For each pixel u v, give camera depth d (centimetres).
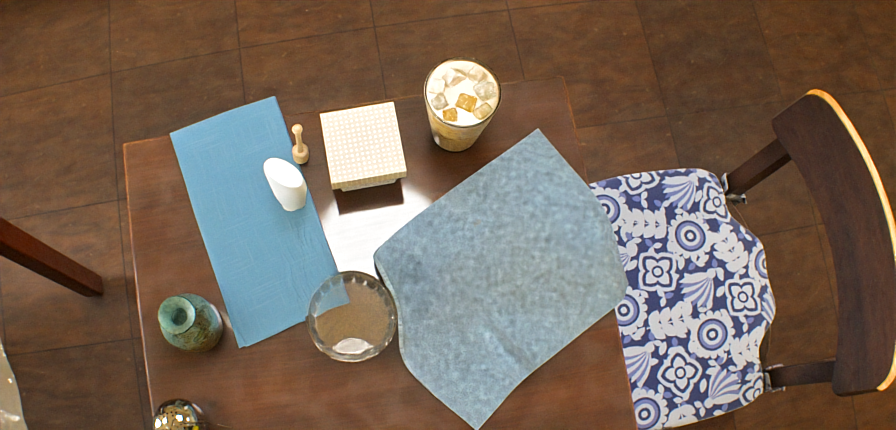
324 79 191.3
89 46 190.4
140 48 190.8
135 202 111.7
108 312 177.0
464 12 196.8
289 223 112.0
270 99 116.3
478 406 107.9
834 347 183.8
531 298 111.4
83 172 183.5
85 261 179.1
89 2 192.9
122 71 189.4
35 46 189.8
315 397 107.5
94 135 185.6
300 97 190.0
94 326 176.1
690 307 134.7
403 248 111.9
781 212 190.3
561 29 197.2
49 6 192.3
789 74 198.5
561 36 196.8
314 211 112.6
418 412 107.8
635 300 134.4
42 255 141.8
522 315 110.8
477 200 113.9
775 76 198.1
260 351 108.4
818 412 180.3
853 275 114.8
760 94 196.7
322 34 193.7
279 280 110.2
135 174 112.6
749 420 179.2
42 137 184.8
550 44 196.2
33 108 186.3
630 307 134.1
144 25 192.2
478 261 112.1
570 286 112.0
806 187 192.1
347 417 107.1
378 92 191.2
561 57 195.6
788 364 182.4
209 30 192.6
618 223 137.1
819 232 189.8
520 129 116.8
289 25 193.8
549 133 116.9
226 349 108.2
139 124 186.7
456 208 113.5
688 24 199.6
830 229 119.5
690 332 133.9
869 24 203.7
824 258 188.5
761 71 198.1
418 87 192.0
